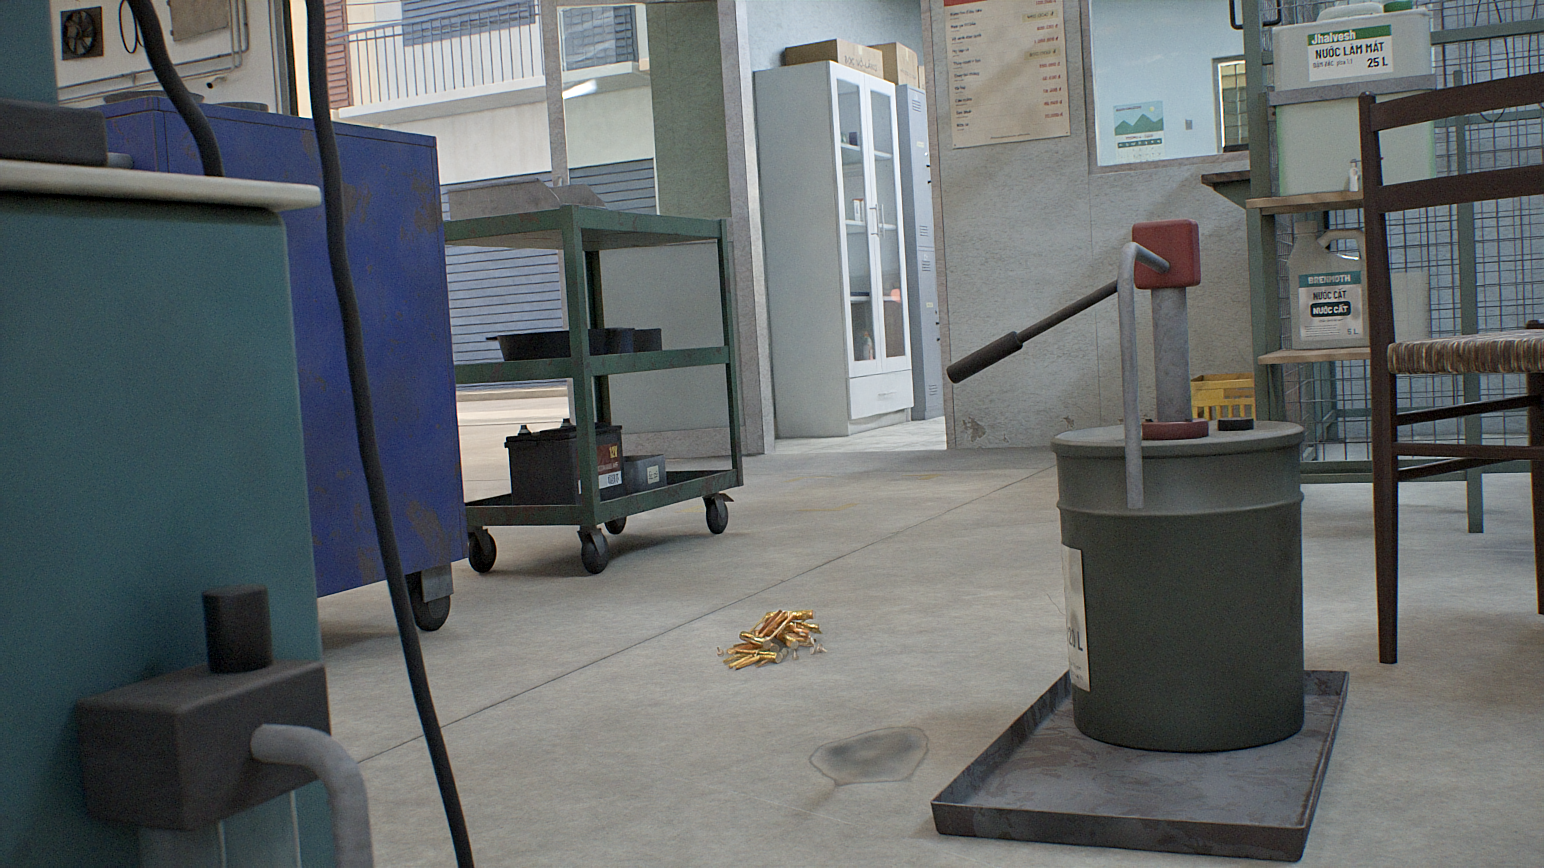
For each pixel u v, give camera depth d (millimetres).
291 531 837
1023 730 1800
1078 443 1743
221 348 793
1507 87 1817
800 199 7247
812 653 2379
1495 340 1904
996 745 1702
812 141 7194
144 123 2172
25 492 680
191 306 775
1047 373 5936
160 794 680
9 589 671
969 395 6078
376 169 2618
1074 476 1762
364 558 2561
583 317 3263
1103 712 1759
